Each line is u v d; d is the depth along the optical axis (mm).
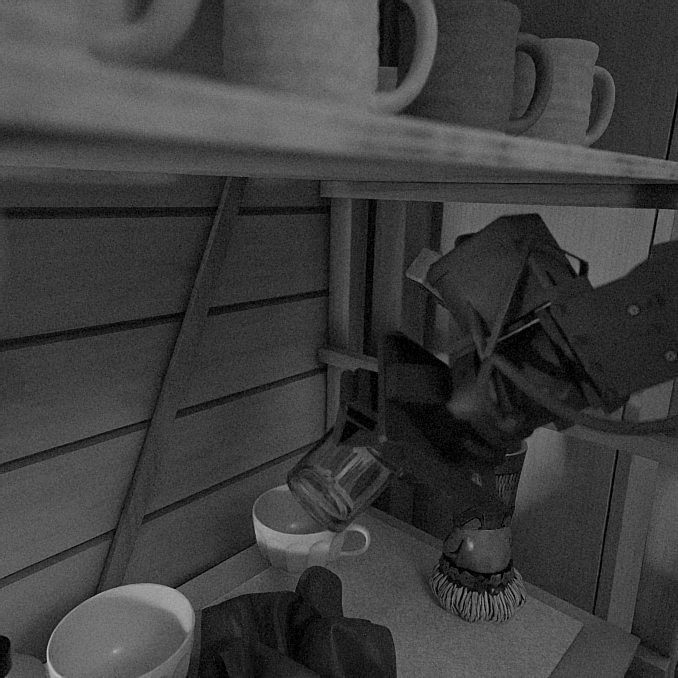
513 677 568
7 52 92
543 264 318
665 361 275
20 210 537
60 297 575
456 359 393
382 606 655
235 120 125
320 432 914
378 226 848
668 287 268
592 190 569
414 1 301
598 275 746
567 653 606
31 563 607
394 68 584
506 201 628
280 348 813
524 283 313
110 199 593
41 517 605
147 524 703
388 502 931
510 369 313
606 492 789
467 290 333
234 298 735
